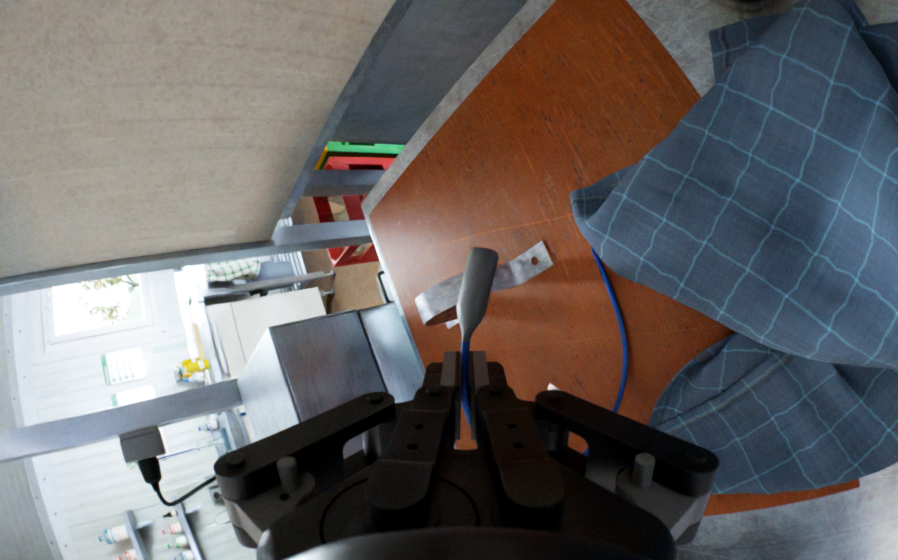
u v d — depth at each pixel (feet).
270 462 0.288
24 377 5.494
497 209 1.021
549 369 0.969
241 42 1.006
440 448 0.302
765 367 0.567
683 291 0.638
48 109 0.801
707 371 0.637
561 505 0.217
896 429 0.385
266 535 0.217
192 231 1.811
